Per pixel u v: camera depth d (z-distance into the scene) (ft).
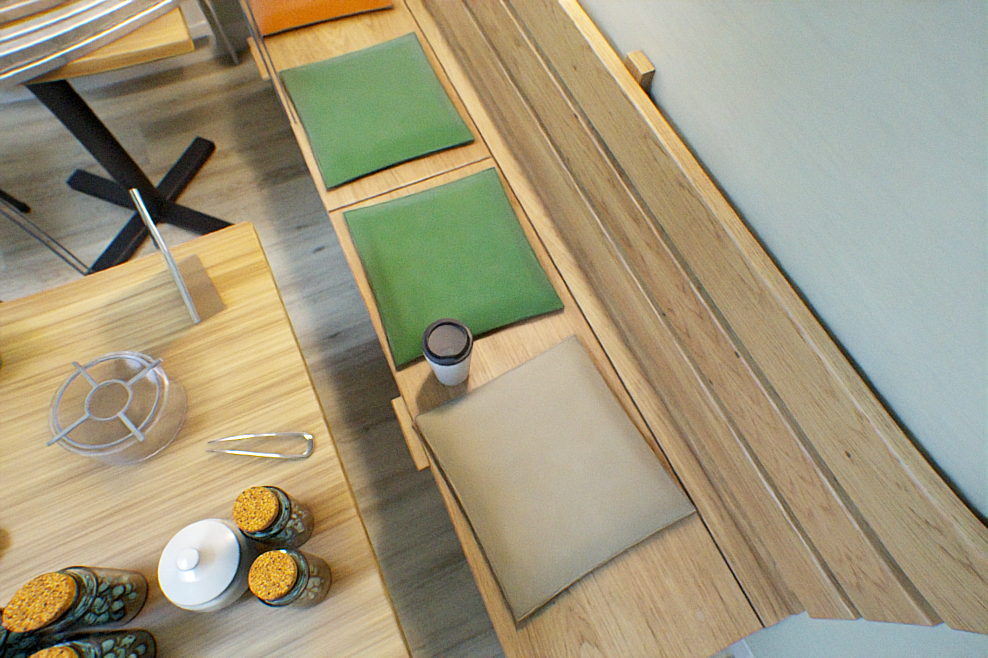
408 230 3.882
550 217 4.084
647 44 2.541
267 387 2.542
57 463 2.405
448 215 3.927
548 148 3.567
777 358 2.255
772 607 3.060
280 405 2.508
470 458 3.246
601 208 3.189
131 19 3.407
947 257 1.654
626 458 3.251
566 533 3.084
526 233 4.027
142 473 2.387
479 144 4.355
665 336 3.053
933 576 1.962
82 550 2.268
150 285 2.750
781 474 2.536
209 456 2.416
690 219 2.444
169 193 5.808
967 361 1.722
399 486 4.762
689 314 2.742
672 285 2.786
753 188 2.260
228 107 6.468
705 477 3.336
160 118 6.393
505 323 3.669
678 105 2.498
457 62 4.705
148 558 2.254
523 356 3.641
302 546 2.272
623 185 2.872
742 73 2.093
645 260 2.943
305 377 2.562
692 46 2.282
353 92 4.385
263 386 2.544
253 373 2.569
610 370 3.605
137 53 3.405
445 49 4.766
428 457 3.376
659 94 2.594
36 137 6.250
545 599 3.014
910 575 2.052
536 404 3.373
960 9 1.447
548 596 3.019
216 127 6.347
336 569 2.238
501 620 3.027
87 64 3.368
